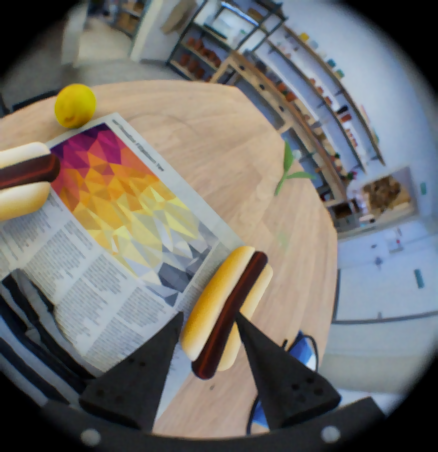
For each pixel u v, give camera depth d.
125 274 0.131
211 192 0.225
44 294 0.081
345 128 1.428
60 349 0.071
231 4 0.831
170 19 0.981
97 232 0.126
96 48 1.119
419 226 1.266
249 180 0.293
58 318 0.082
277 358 0.061
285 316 0.240
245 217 0.251
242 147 0.322
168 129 0.216
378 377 0.633
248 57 1.227
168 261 0.159
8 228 0.072
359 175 1.789
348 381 0.848
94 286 0.111
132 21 1.342
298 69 1.322
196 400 0.116
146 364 0.056
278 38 1.186
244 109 0.427
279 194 0.350
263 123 0.477
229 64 1.371
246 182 0.285
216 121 0.301
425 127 0.719
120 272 0.129
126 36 1.575
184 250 0.174
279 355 0.063
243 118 0.390
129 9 1.130
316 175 2.242
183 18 1.058
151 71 1.585
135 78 1.374
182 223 0.183
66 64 0.775
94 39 1.124
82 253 0.113
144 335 0.120
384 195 3.073
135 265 0.139
